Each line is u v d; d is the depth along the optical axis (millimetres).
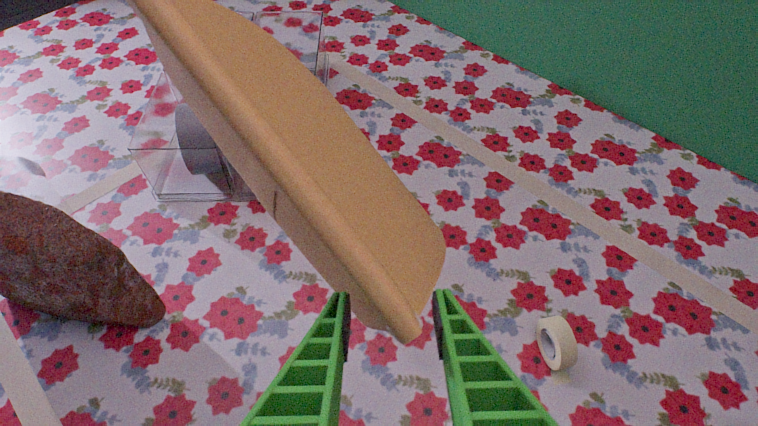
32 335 559
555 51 799
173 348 548
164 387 520
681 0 625
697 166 713
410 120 782
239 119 112
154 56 899
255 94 137
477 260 616
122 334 559
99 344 551
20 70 876
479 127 770
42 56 903
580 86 804
